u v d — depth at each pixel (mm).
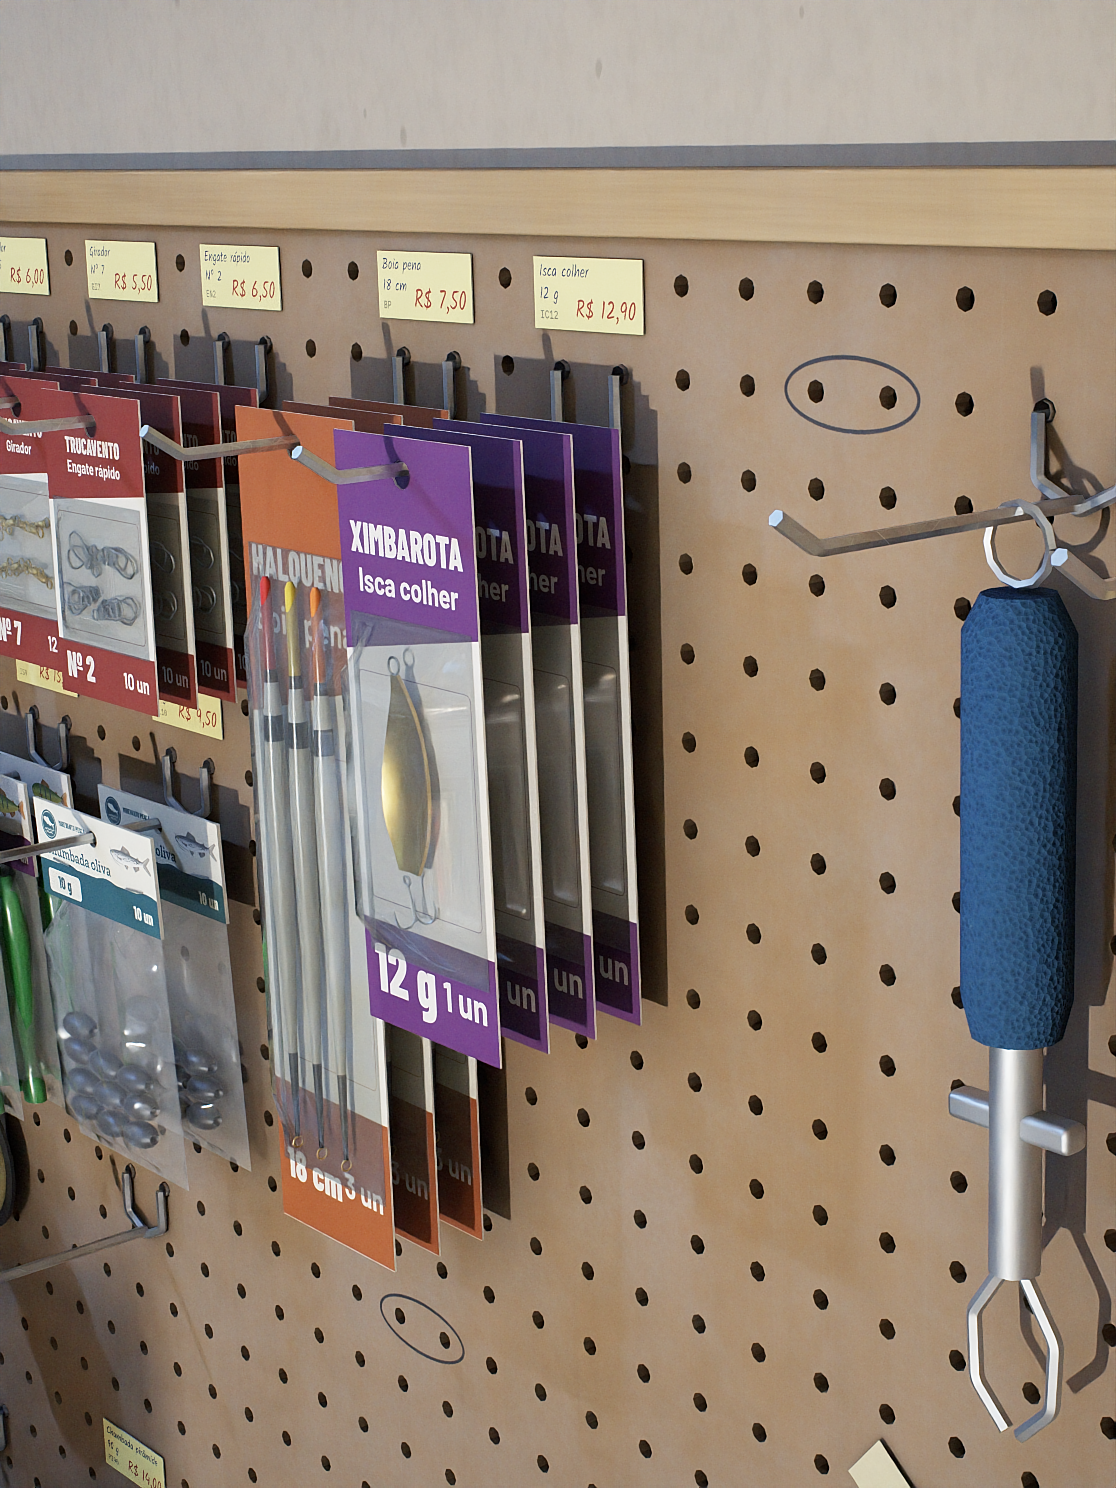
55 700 1013
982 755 601
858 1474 728
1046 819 601
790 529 549
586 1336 818
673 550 726
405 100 819
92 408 835
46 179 944
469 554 686
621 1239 796
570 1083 802
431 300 788
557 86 763
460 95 798
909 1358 707
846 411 666
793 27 688
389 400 815
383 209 794
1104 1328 653
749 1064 737
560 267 740
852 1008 701
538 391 759
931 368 642
